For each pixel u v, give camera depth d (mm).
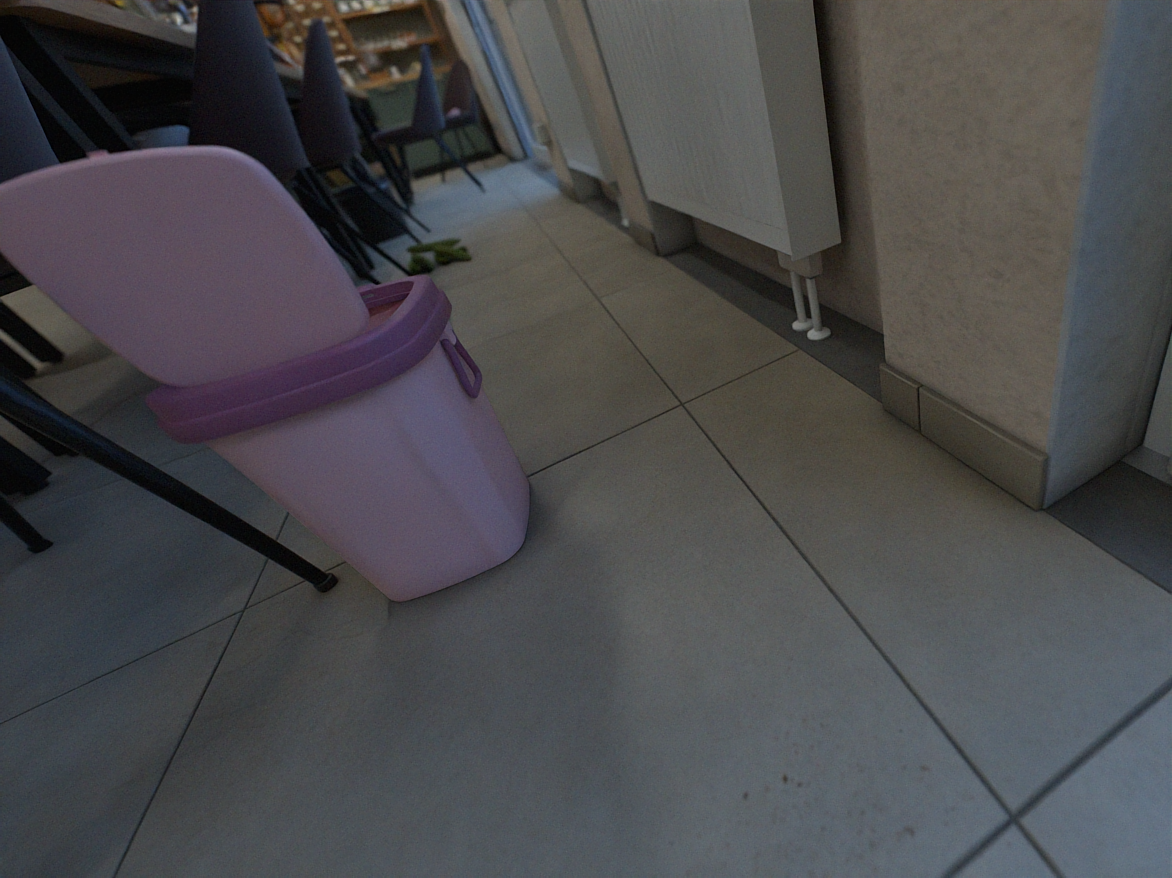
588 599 548
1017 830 332
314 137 2053
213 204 391
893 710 399
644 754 413
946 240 482
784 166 712
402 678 521
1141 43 321
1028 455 490
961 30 385
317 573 644
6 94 580
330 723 500
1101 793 338
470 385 566
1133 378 489
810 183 740
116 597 736
